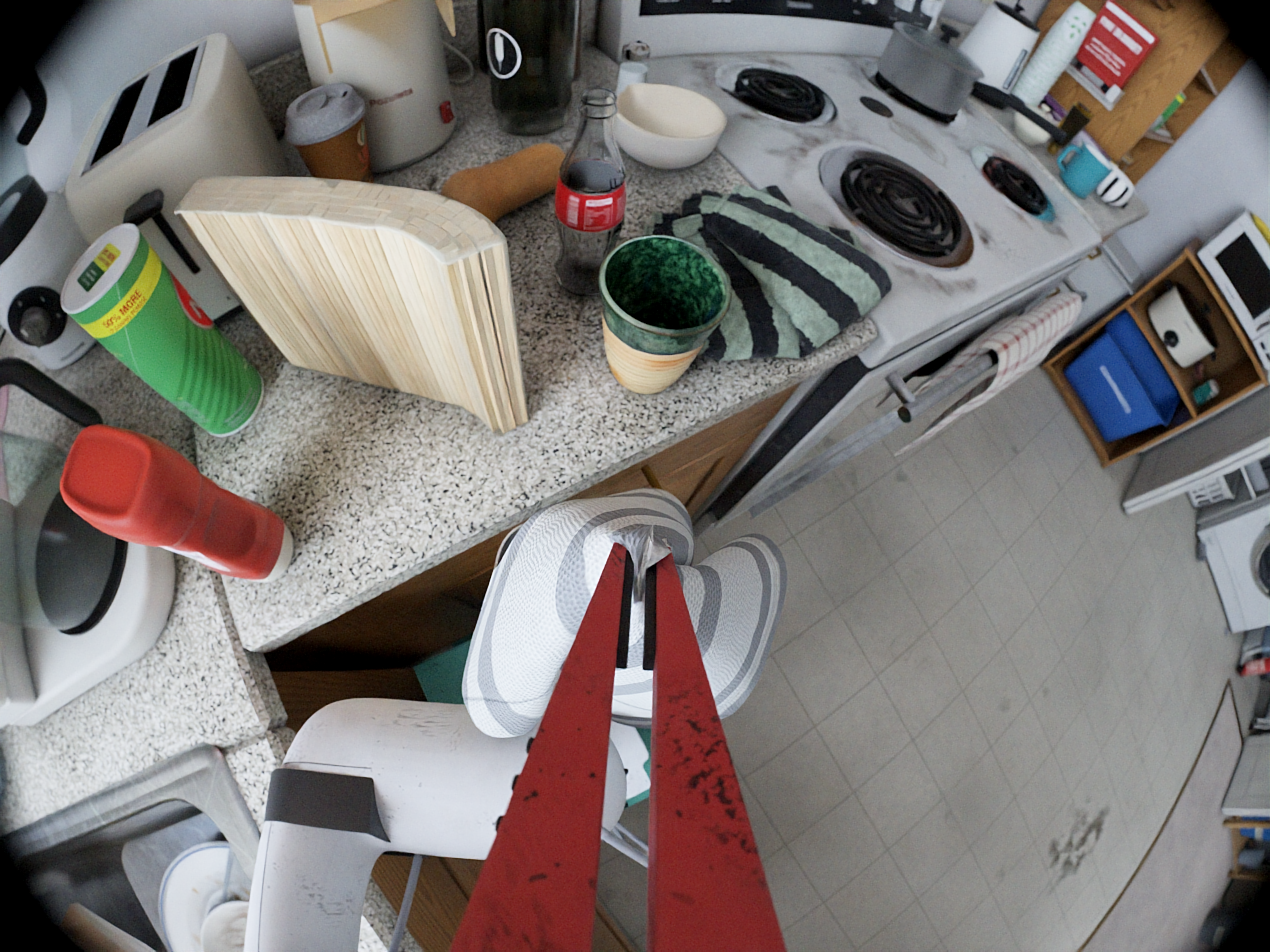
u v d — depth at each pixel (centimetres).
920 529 140.5
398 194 20.1
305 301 26.0
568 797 5.5
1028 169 68.4
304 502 31.8
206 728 25.1
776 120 56.2
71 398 19.4
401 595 45.3
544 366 38.0
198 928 27.1
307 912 13.2
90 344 31.1
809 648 124.2
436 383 33.2
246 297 26.4
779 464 74.8
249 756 25.2
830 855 105.8
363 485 32.9
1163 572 153.4
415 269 21.8
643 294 35.4
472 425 35.6
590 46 57.4
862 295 39.1
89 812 19.2
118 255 17.2
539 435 36.0
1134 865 106.8
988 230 56.1
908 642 128.2
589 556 12.2
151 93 20.9
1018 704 125.7
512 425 35.2
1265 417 95.0
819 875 103.6
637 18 51.5
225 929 26.9
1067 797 116.1
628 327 28.9
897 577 134.3
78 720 22.0
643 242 31.1
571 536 14.5
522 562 17.1
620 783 21.2
